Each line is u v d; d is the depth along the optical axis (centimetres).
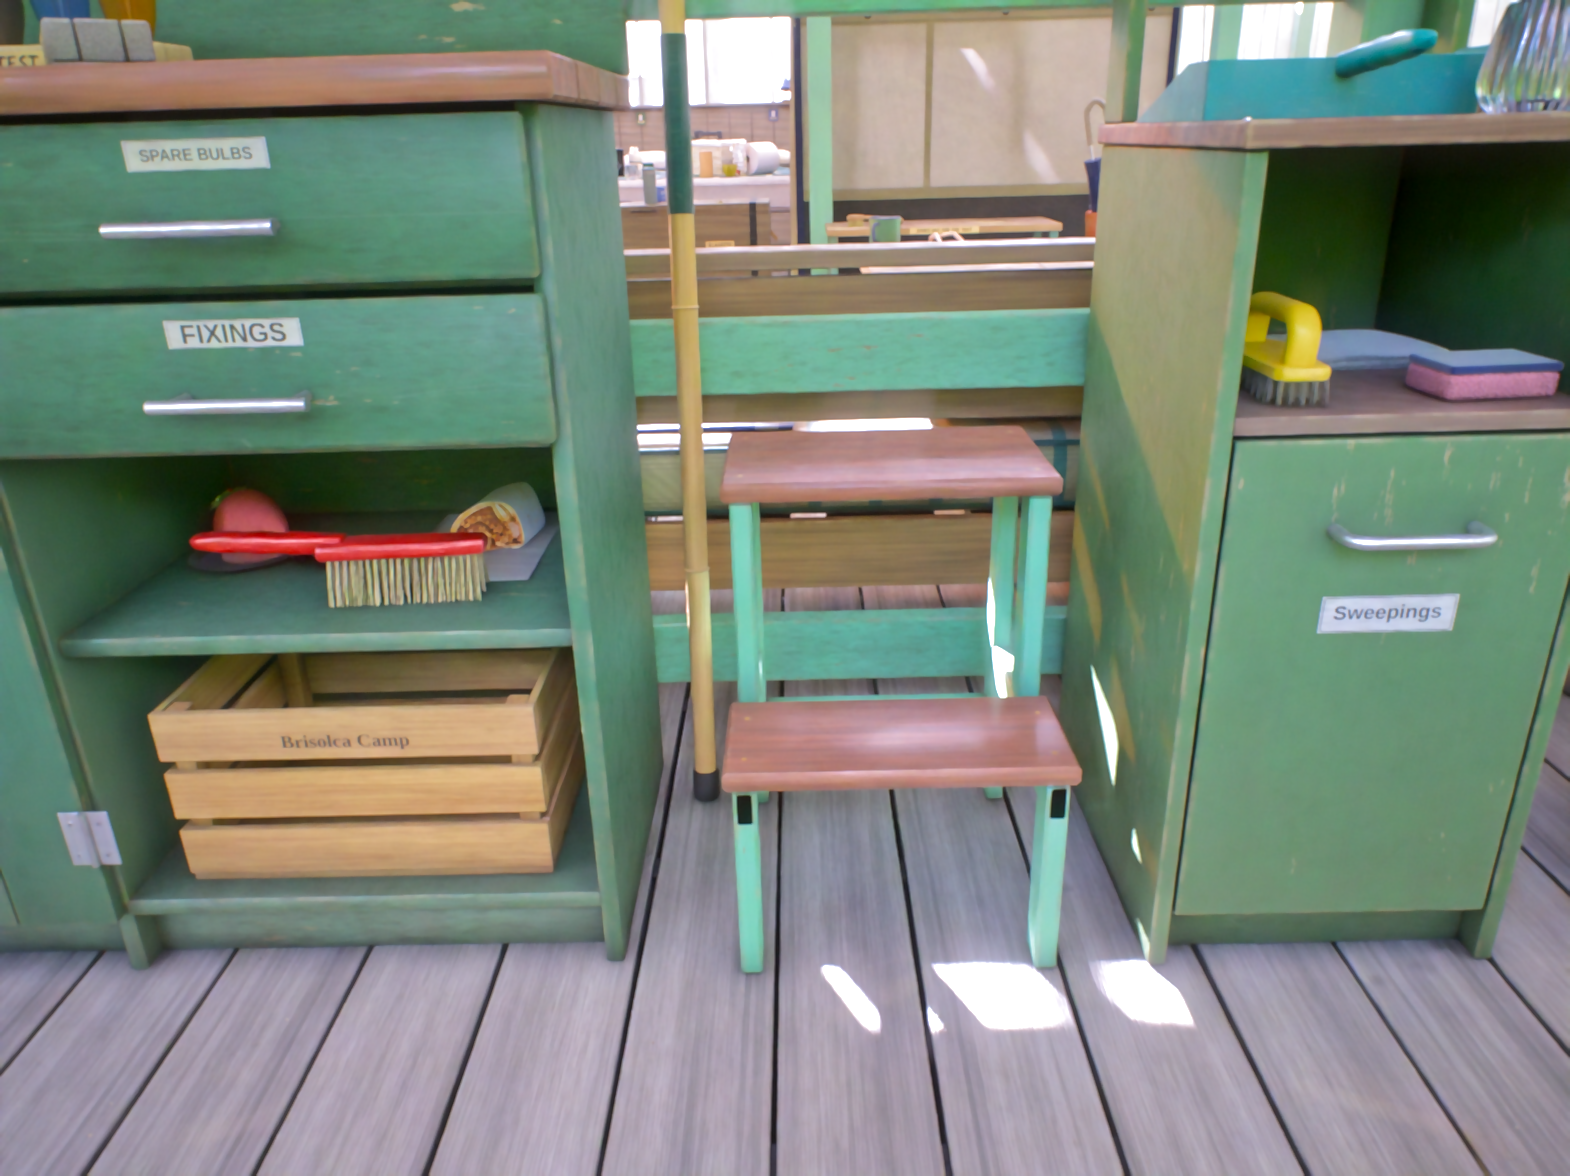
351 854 114.2
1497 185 106.1
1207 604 97.9
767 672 151.6
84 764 106.8
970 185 465.6
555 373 92.4
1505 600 97.7
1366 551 96.0
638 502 133.2
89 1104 100.0
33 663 100.5
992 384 136.6
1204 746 103.3
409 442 92.6
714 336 134.5
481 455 134.4
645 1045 104.9
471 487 136.0
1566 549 95.9
